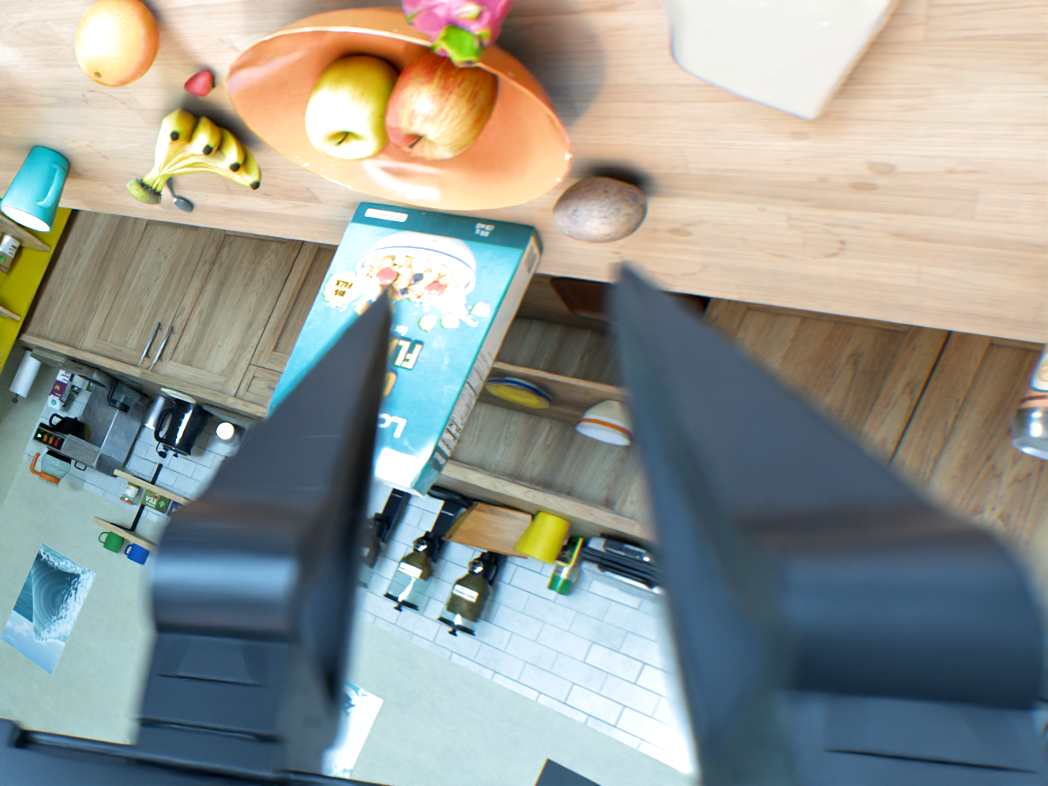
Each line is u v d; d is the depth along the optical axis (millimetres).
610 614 2878
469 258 921
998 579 80
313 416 136
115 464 4287
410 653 3275
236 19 755
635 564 2474
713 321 2417
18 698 4485
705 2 502
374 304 152
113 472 4296
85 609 4353
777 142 617
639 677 2781
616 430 2591
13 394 4743
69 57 968
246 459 133
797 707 87
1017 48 464
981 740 81
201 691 112
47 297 4279
